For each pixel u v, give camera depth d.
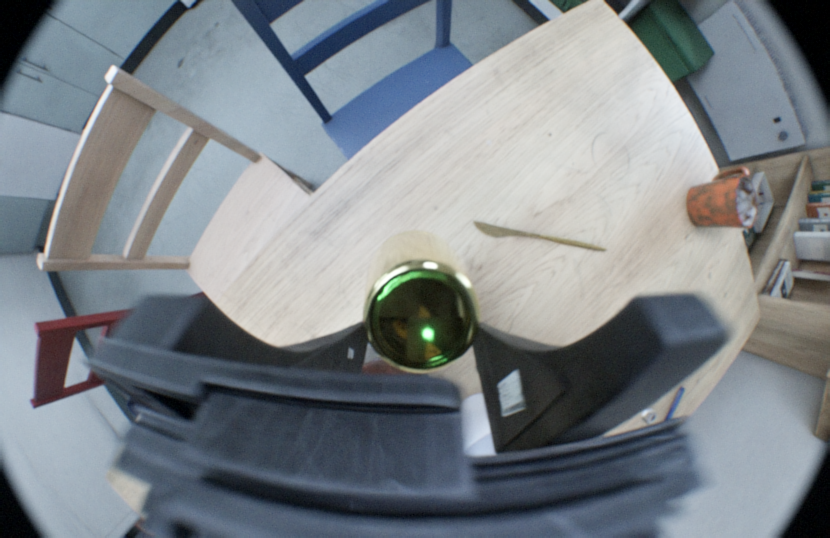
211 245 0.609
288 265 0.314
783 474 0.212
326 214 0.306
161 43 0.897
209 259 0.614
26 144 0.545
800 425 0.237
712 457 0.417
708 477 0.388
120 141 0.268
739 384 0.480
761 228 0.651
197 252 0.612
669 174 0.291
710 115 0.722
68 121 0.721
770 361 0.418
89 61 0.610
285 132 0.994
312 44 0.363
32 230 0.843
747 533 0.199
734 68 0.478
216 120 0.980
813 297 0.347
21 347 0.652
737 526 0.231
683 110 0.275
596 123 0.285
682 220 0.300
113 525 0.619
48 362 0.296
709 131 0.824
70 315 1.079
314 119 0.987
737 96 0.542
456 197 0.302
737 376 0.502
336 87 0.968
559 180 0.297
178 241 1.055
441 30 0.487
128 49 0.754
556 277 0.313
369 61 0.951
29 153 0.589
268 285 0.317
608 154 0.291
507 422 0.085
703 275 0.310
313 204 0.304
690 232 0.302
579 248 0.308
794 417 0.264
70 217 0.251
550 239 0.302
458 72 0.551
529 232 0.302
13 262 0.745
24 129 0.491
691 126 0.278
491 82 0.282
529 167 0.296
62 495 0.485
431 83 0.556
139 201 1.027
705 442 0.467
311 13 0.908
